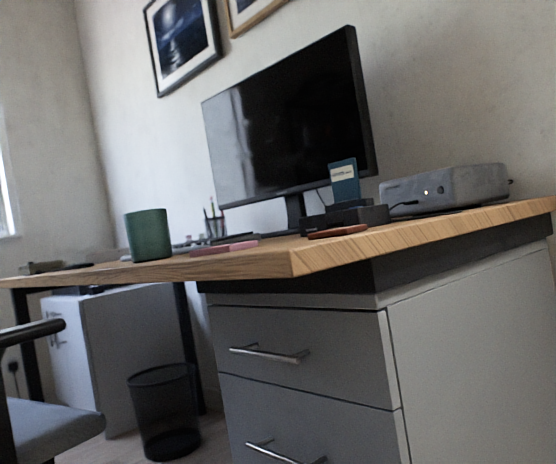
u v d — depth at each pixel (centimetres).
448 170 89.7
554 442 90.9
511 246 84.8
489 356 78.7
